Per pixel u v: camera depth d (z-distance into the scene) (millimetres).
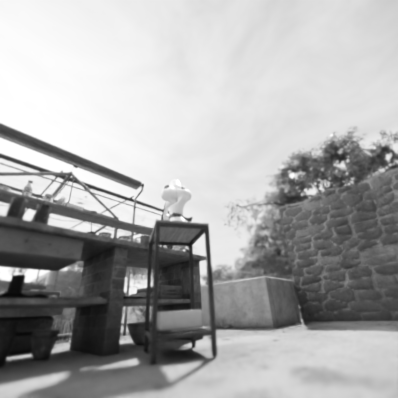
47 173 3073
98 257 1941
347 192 3697
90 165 3279
